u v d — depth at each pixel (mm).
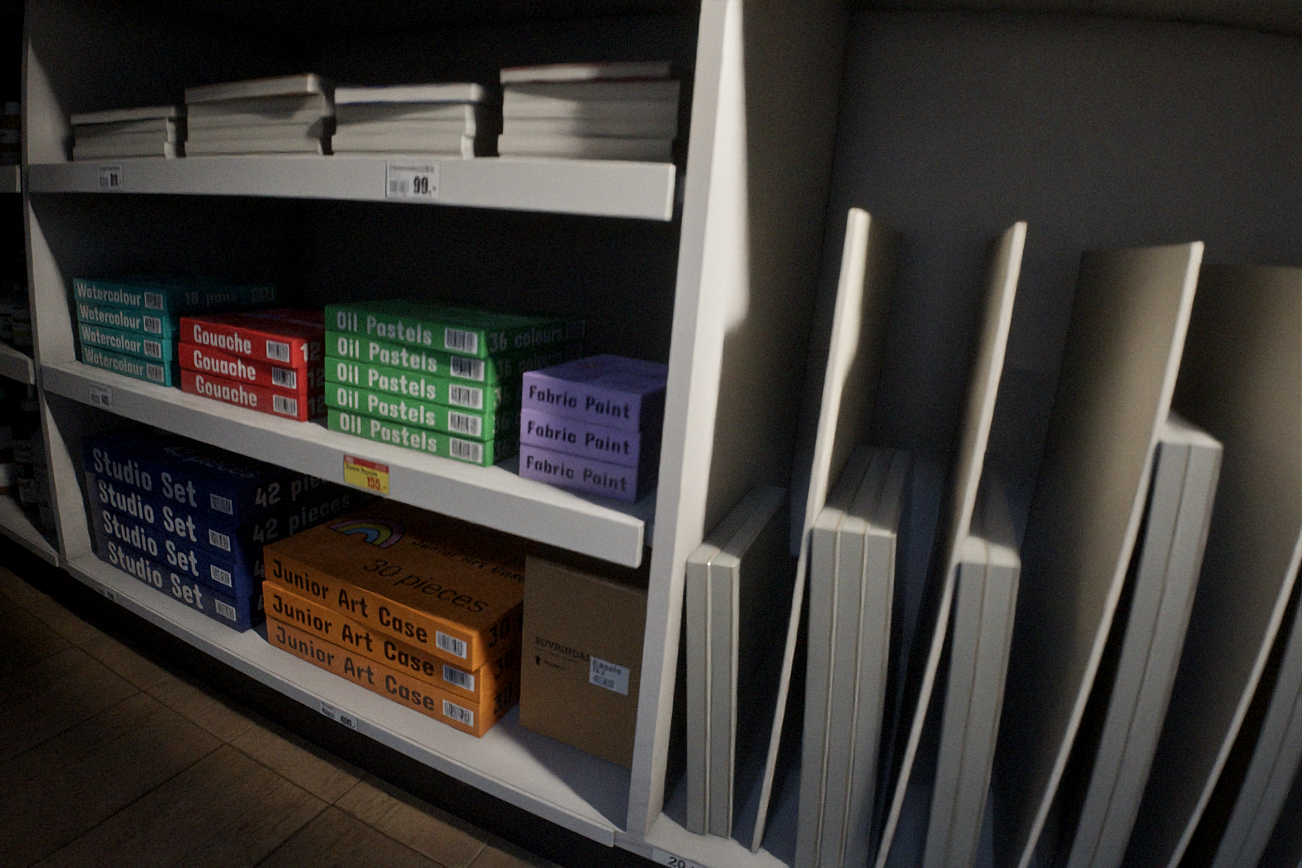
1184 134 672
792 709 587
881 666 502
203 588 821
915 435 845
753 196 540
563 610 648
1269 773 391
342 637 731
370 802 714
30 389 1024
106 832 618
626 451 555
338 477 633
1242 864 409
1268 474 424
